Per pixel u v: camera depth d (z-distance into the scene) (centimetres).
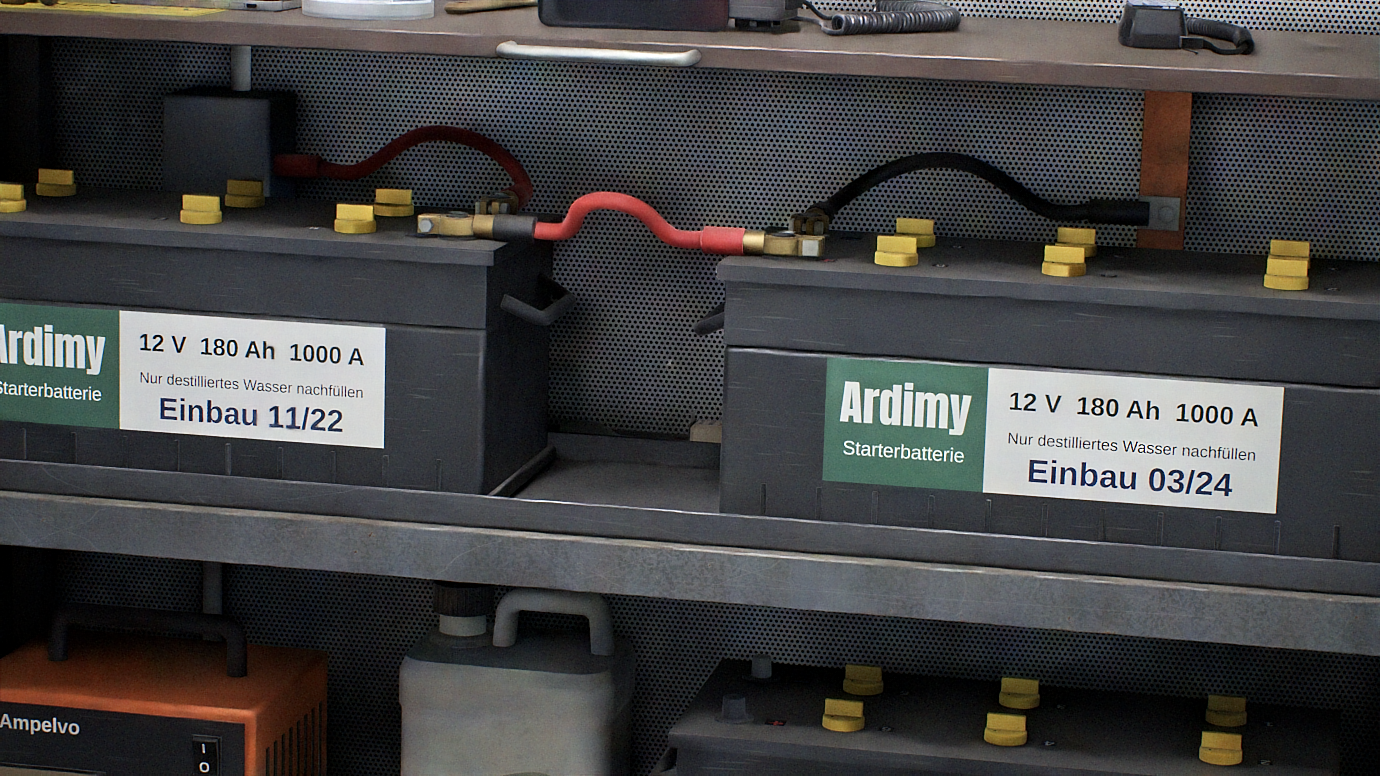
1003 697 262.4
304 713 276.6
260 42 246.4
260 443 255.3
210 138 286.0
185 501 255.6
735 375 246.7
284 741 271.3
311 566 253.1
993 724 252.9
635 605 294.2
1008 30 262.5
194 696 267.1
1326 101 274.1
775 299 245.0
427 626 298.5
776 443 247.0
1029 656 287.8
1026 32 261.0
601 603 280.6
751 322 245.7
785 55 238.6
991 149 280.4
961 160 272.1
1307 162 275.3
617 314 289.7
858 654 290.8
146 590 303.4
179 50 293.4
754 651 292.7
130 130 295.7
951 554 244.1
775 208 285.1
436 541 250.7
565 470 271.0
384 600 298.9
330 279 251.7
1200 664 284.8
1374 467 238.3
